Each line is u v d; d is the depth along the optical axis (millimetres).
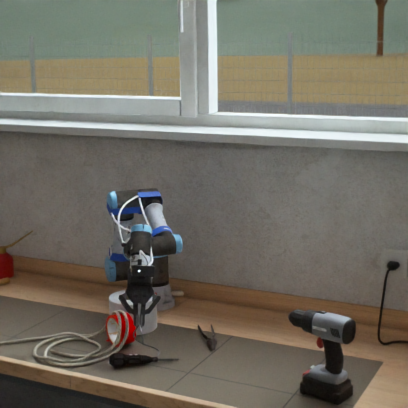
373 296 2536
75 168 2981
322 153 2519
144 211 2586
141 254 2333
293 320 2058
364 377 2153
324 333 1991
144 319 2295
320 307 2608
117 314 2368
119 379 2166
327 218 2555
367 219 2494
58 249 3098
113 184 2915
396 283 2492
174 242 2468
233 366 2238
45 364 2273
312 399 2029
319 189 2548
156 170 2817
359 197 2491
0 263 3072
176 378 2166
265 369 2215
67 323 2595
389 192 2444
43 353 2353
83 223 3015
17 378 2367
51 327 2562
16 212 3159
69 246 3069
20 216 3154
